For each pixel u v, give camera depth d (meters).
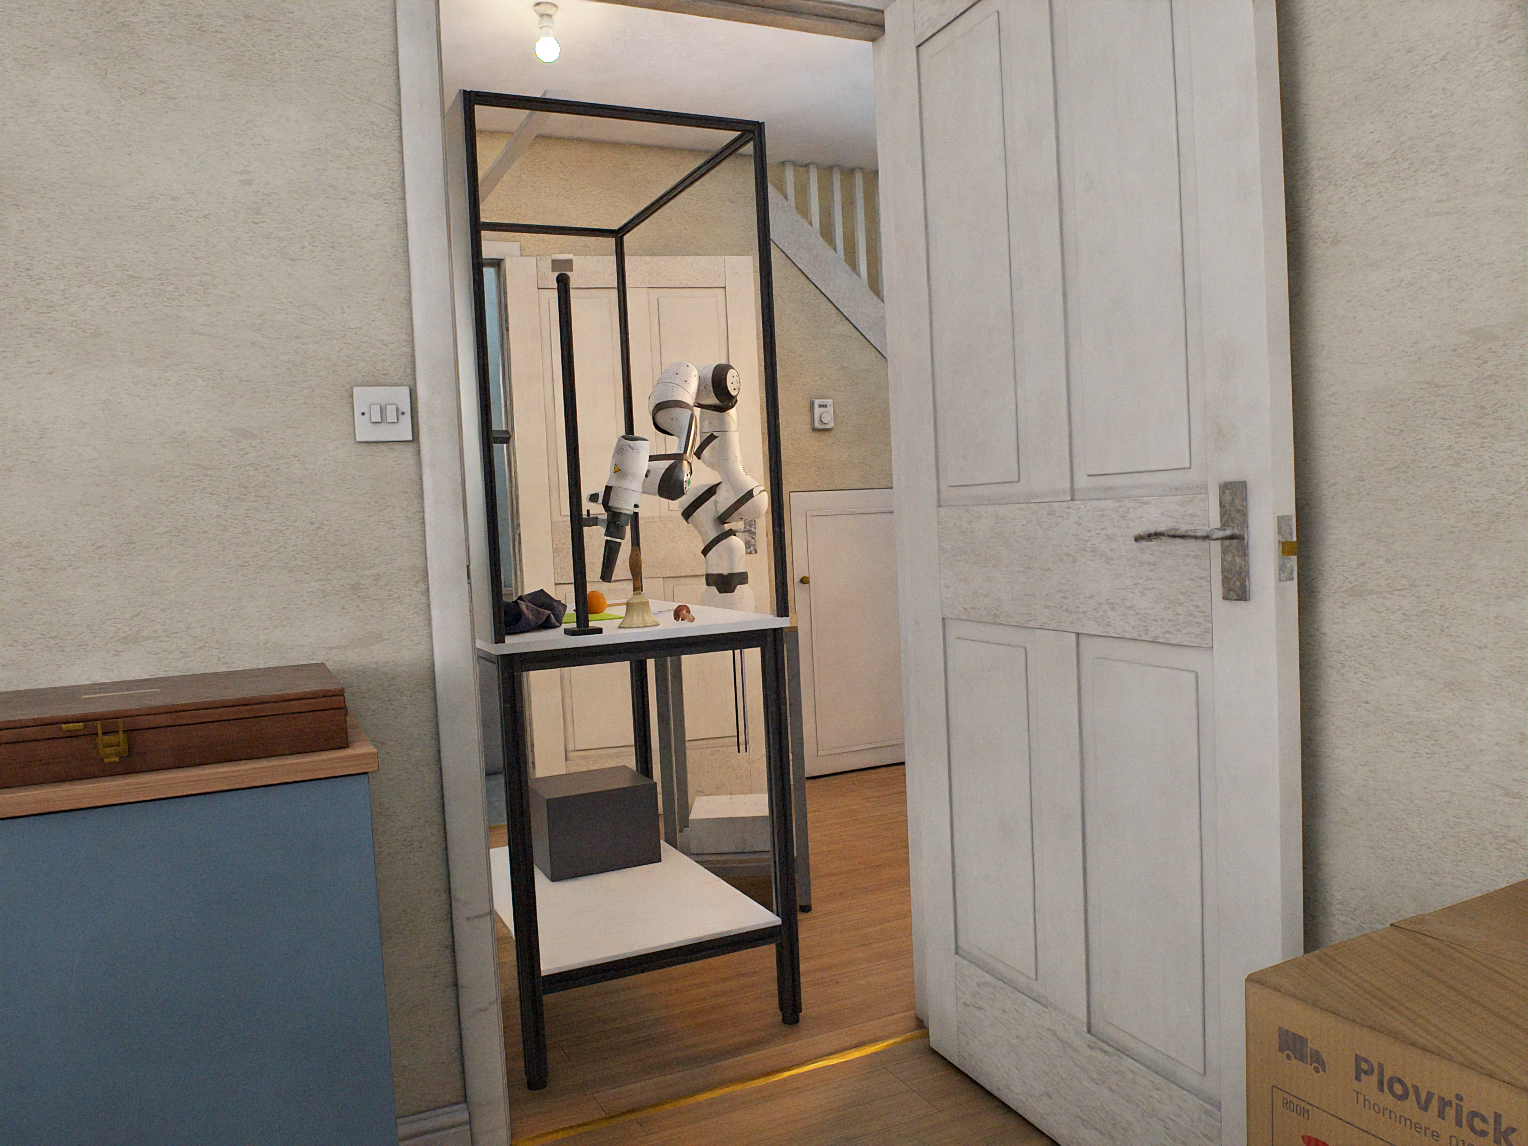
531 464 3.984
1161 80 1.497
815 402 4.526
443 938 1.854
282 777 1.342
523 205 4.040
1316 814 1.514
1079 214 1.669
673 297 4.078
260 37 1.700
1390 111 1.345
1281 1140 0.989
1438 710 1.345
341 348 1.764
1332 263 1.434
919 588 2.158
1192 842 1.542
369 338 1.782
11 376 1.576
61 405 1.604
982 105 1.870
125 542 1.644
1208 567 1.481
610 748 4.093
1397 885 1.409
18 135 1.570
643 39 3.278
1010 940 1.959
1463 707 1.316
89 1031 1.271
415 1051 1.839
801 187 5.703
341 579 1.774
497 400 5.091
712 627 2.268
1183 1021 1.578
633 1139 1.958
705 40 3.308
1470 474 1.290
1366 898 1.450
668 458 2.804
